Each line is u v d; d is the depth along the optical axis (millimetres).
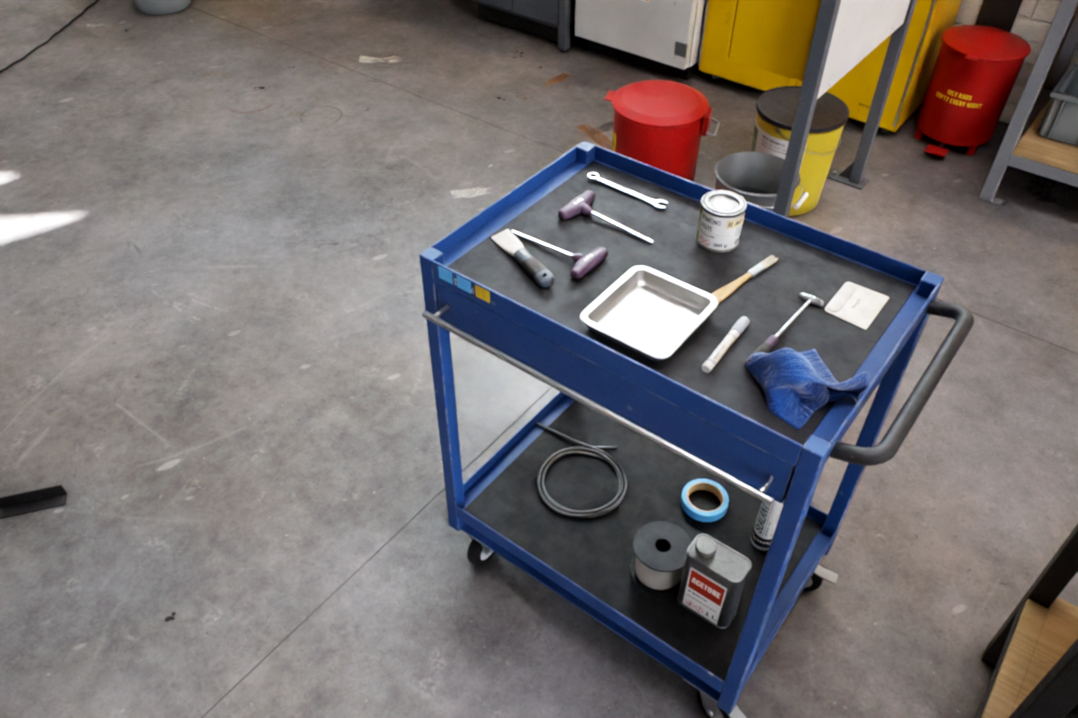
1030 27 3379
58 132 3518
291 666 1850
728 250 1486
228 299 2747
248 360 2542
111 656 1864
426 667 1850
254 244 2964
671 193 1622
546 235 1521
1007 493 2202
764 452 1183
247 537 2089
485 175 3299
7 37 4190
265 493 2186
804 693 1813
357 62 4012
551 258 1472
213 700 1794
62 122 3579
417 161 3370
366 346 2590
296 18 4381
